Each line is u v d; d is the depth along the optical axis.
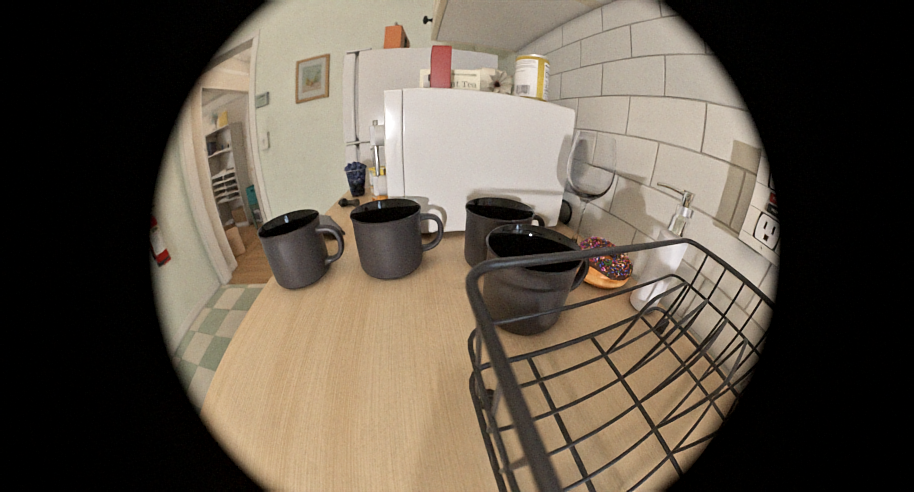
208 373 0.597
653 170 0.256
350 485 0.078
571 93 0.404
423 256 0.352
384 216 0.332
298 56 0.778
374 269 0.277
